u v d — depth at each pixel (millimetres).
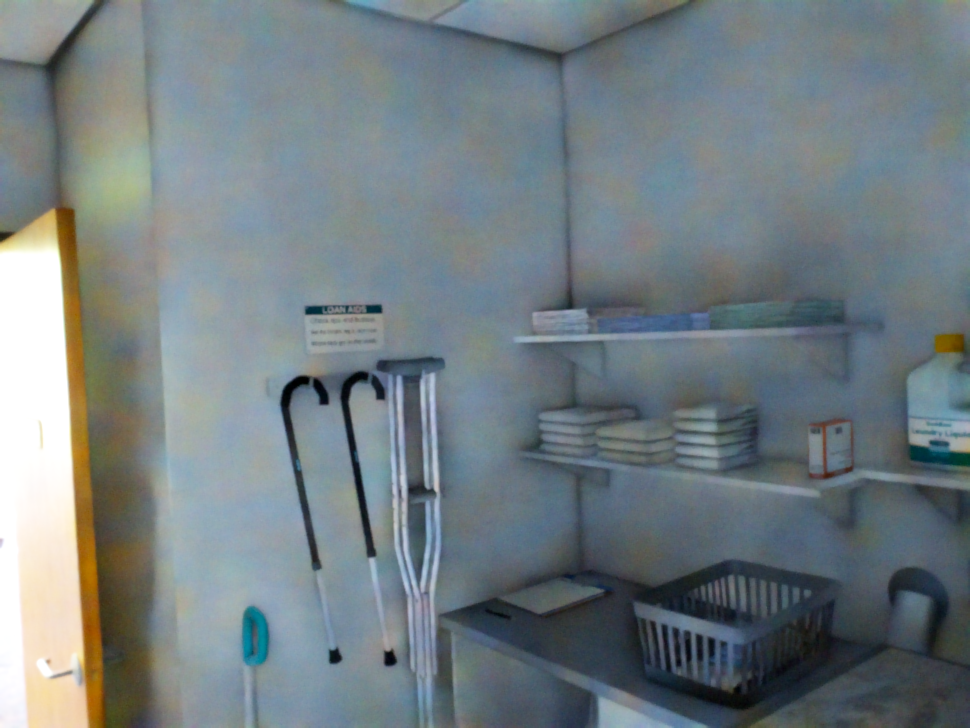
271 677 2299
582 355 2830
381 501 2516
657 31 2635
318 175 2383
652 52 2655
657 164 2666
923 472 1842
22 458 2562
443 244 2655
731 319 2151
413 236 2584
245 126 2248
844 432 2127
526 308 2874
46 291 2152
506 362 2819
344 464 2437
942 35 1978
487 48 2764
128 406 2373
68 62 2682
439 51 2643
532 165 2889
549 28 2682
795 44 2272
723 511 2544
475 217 2735
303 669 2358
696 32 2521
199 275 2172
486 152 2763
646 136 2694
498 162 2794
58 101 2819
